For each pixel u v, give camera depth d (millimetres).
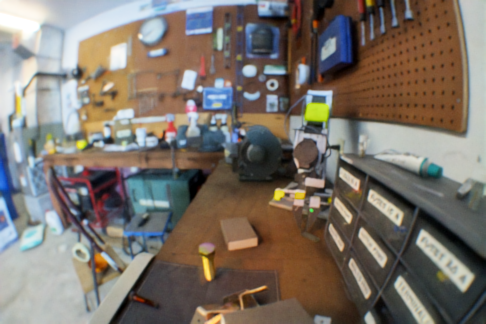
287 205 590
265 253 393
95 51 1751
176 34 1697
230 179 863
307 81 994
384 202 217
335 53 542
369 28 404
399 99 343
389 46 340
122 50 1737
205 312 221
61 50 1701
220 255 386
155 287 286
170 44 1731
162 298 265
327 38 591
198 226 494
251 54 1728
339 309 241
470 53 138
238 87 1837
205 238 444
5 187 1342
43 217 1625
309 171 449
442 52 191
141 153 1341
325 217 521
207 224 505
